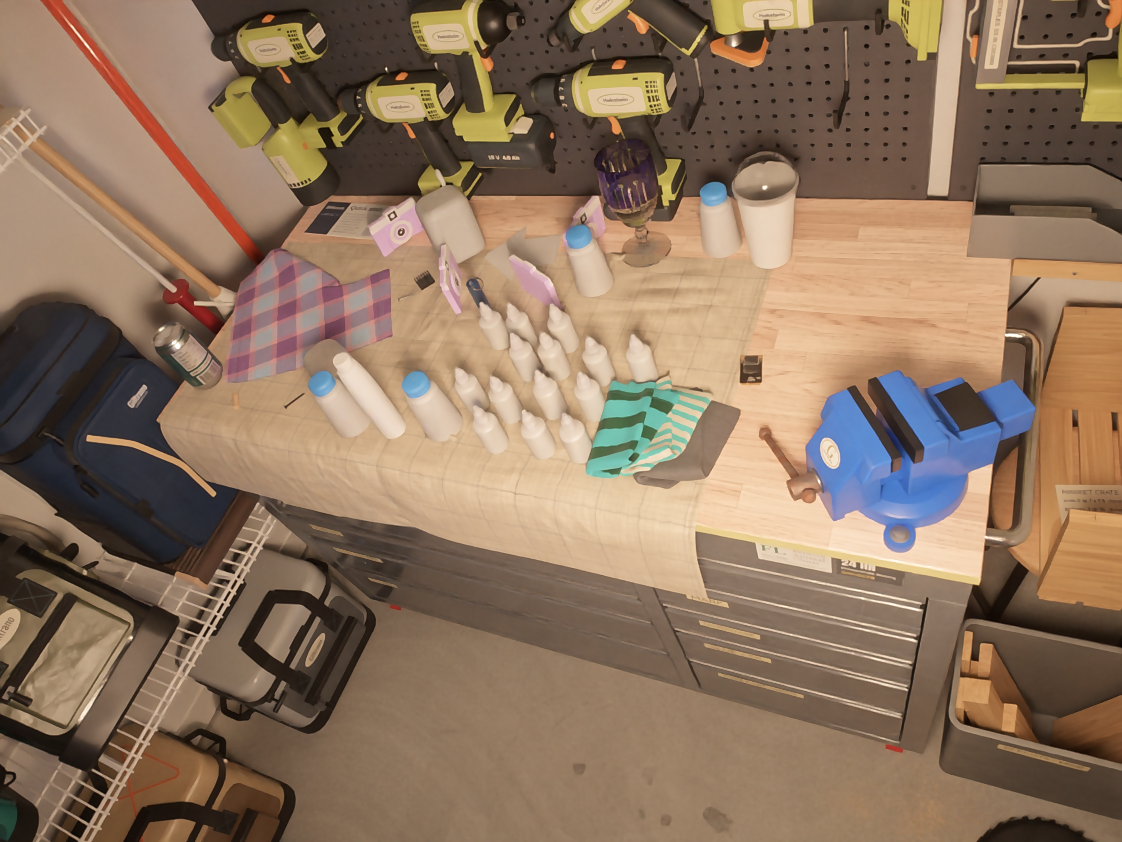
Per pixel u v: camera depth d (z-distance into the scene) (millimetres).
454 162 1381
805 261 1157
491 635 1960
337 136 1383
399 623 2058
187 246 1821
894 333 1037
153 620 1298
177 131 1730
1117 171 1014
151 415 1390
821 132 1130
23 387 1260
